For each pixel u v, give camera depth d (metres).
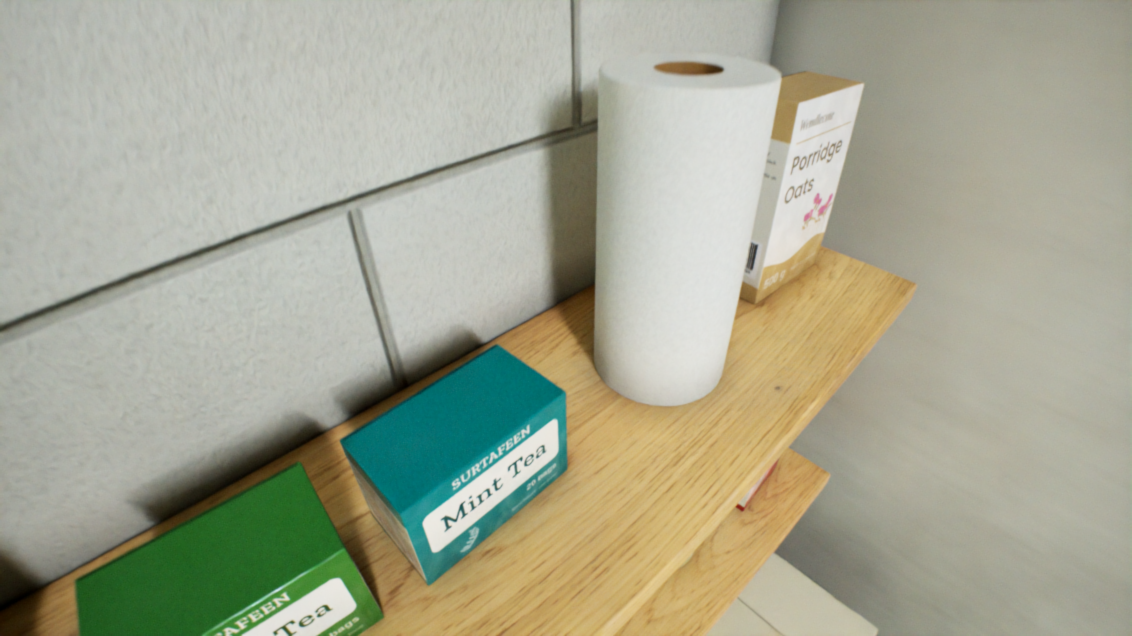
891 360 0.624
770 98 0.276
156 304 0.270
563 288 0.508
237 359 0.316
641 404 0.396
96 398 0.266
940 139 0.489
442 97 0.336
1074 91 0.390
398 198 0.347
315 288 0.333
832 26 0.522
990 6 0.411
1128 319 0.418
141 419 0.288
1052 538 0.540
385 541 0.309
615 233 0.333
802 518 0.852
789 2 0.544
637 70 0.298
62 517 0.276
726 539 0.633
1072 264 0.439
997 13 0.410
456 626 0.268
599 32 0.401
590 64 0.409
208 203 0.268
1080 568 0.525
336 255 0.333
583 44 0.396
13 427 0.242
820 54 0.544
